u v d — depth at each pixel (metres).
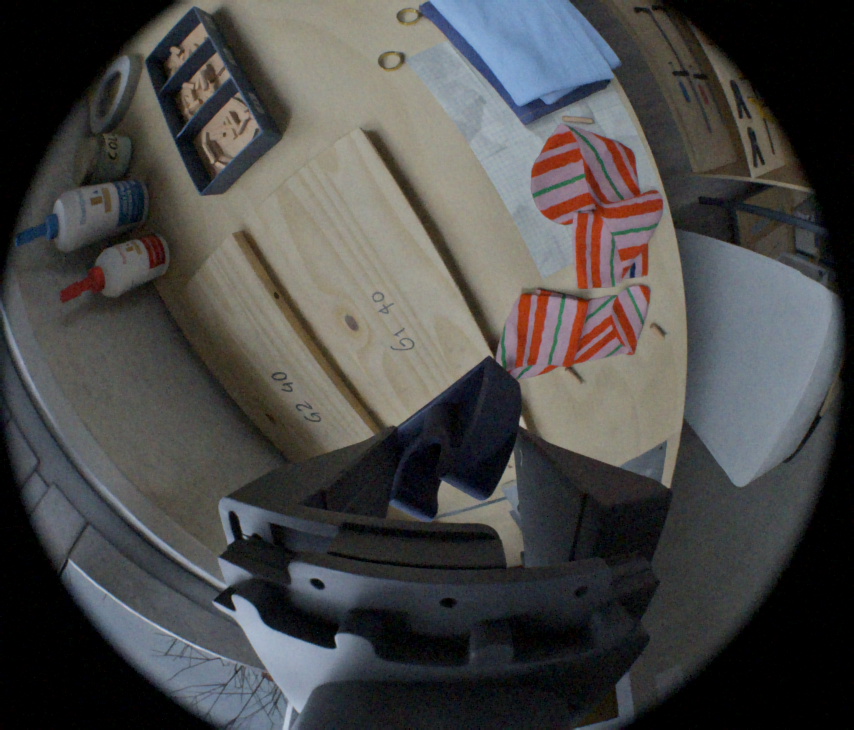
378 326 0.262
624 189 0.196
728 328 0.446
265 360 0.289
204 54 0.123
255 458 0.353
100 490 0.142
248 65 0.152
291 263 0.238
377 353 0.276
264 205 0.212
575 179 0.200
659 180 0.185
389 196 0.208
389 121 0.191
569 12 0.099
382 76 0.170
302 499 0.053
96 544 0.117
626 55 0.507
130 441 0.192
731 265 0.408
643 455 0.358
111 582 0.107
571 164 0.194
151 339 0.260
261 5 0.110
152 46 0.098
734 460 0.387
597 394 0.305
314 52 0.153
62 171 0.110
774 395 0.284
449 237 0.238
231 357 0.290
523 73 0.138
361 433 0.327
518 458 0.111
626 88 0.596
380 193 0.207
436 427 0.124
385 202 0.211
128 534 0.173
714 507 0.954
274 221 0.219
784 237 0.480
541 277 0.248
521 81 0.143
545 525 0.072
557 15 0.103
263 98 0.174
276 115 0.185
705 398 0.535
